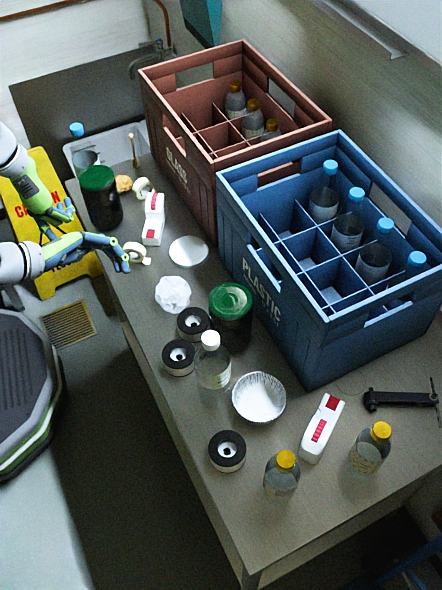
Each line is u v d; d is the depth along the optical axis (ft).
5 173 2.989
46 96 7.309
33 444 5.809
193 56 4.313
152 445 6.215
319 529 2.961
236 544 2.925
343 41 3.558
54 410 6.054
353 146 3.571
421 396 3.335
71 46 6.959
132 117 8.214
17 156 2.974
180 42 6.405
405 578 5.008
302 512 3.018
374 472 3.014
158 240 4.186
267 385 3.449
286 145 3.712
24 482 5.984
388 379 3.503
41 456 6.161
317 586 5.294
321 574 5.359
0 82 6.874
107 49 7.220
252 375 3.412
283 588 5.292
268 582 4.698
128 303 3.918
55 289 7.613
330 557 5.452
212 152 4.339
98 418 6.430
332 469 3.160
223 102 4.811
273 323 3.525
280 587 5.298
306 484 3.111
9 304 7.474
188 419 3.371
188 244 4.178
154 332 3.764
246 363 3.600
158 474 6.011
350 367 3.446
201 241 4.194
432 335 3.695
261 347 3.671
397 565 4.406
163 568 5.429
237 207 3.305
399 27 2.983
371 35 3.097
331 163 3.631
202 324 3.646
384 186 3.421
